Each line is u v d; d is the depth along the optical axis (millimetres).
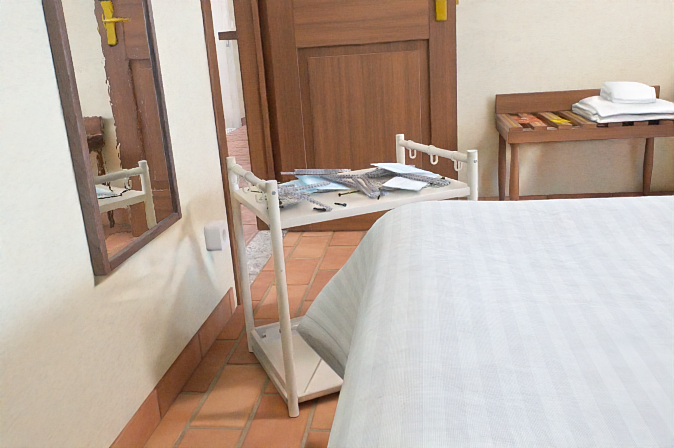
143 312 1462
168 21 1653
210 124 1958
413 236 913
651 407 491
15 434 1001
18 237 1021
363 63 2705
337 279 1118
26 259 1040
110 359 1305
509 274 760
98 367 1257
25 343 1031
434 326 622
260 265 2566
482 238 896
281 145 2870
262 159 2947
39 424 1063
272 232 1366
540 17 2782
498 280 737
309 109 2812
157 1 1587
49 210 1107
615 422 474
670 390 512
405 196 1499
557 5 2759
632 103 2460
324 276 2398
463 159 1556
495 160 2993
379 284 782
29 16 1065
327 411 1517
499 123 2755
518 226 934
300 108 2804
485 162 3002
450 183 1570
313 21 2684
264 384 1664
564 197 2992
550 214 964
